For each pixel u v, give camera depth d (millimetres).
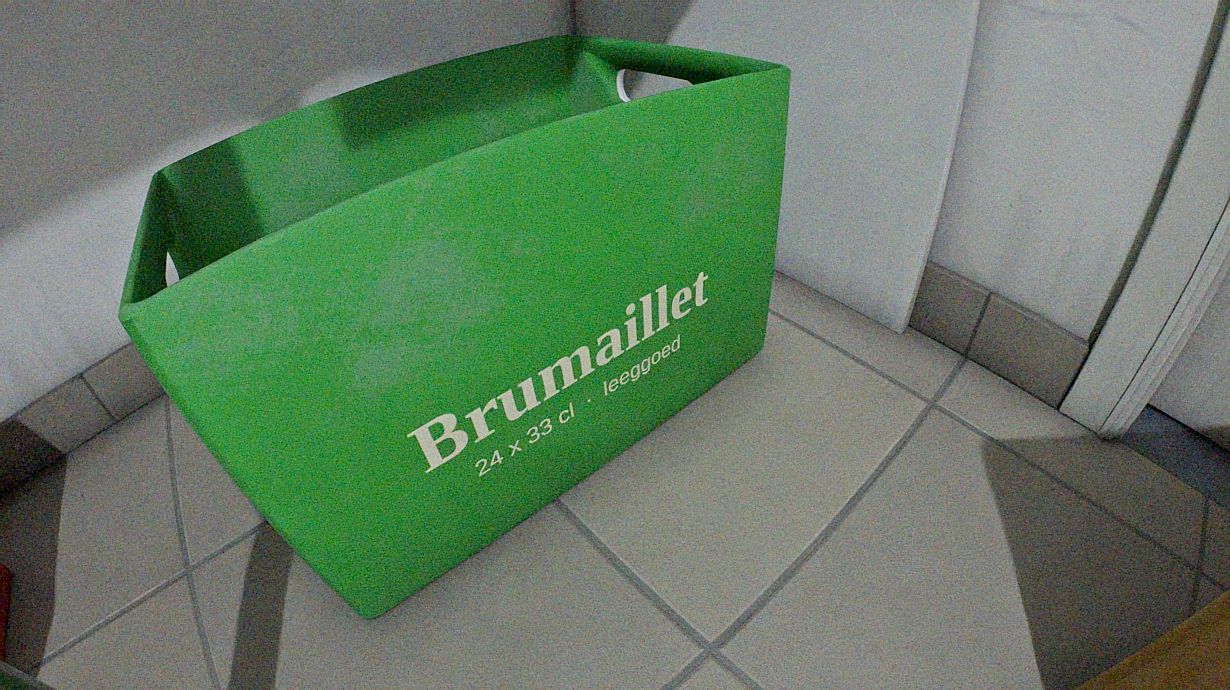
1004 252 426
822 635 307
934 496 379
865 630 305
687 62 412
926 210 441
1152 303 319
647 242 333
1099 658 255
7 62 254
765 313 483
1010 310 434
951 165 429
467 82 466
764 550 359
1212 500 324
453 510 325
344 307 217
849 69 429
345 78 514
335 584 282
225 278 172
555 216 276
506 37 623
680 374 432
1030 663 265
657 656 305
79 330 404
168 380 170
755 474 410
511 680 293
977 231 439
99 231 387
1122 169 307
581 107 546
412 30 538
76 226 366
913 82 390
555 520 386
